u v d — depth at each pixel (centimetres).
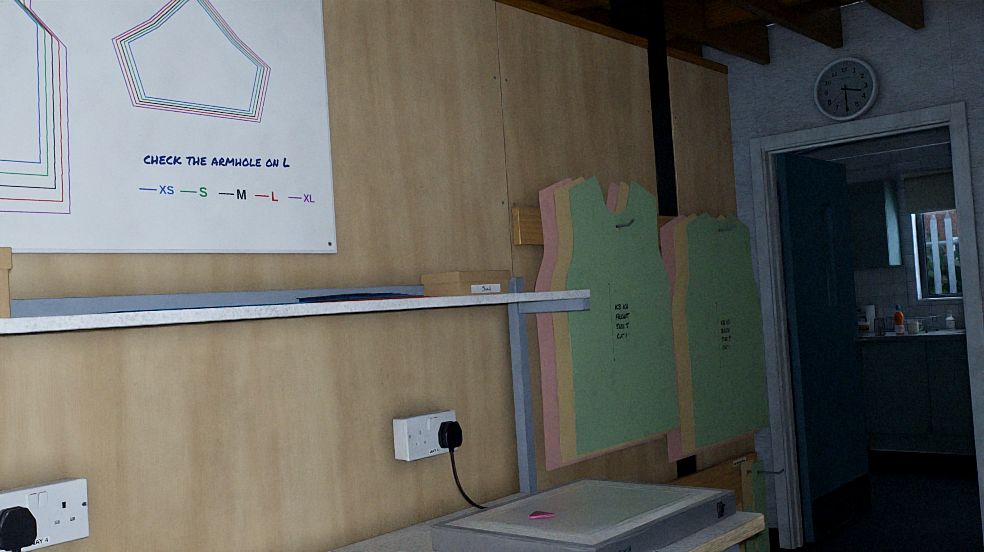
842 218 550.7
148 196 153.1
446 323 205.3
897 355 728.6
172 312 130.5
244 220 166.8
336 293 177.5
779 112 481.7
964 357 697.7
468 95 216.2
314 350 177.3
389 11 198.8
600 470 245.7
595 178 232.8
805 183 512.3
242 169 167.2
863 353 741.1
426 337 200.3
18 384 136.2
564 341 224.1
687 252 272.6
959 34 426.1
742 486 296.0
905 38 441.2
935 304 764.7
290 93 176.5
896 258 770.0
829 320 524.5
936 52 432.6
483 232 216.8
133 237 150.6
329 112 184.3
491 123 221.8
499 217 221.6
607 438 228.8
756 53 472.2
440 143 207.9
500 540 158.5
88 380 144.1
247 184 167.8
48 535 133.7
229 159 165.3
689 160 294.2
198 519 156.5
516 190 227.2
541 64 238.5
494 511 177.1
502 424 217.1
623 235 240.7
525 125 231.7
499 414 216.6
